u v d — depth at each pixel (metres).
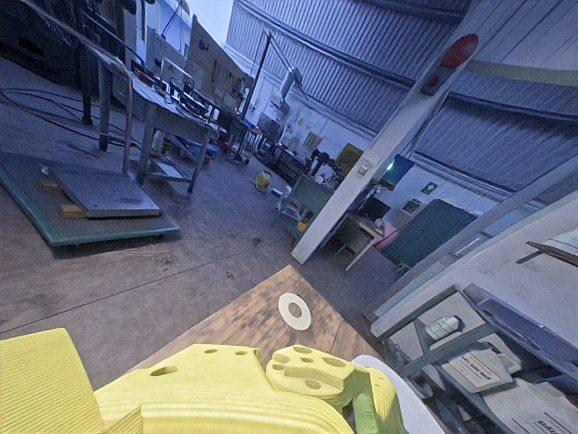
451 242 1.515
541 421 1.047
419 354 1.623
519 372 1.378
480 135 4.162
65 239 0.878
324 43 5.471
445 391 1.580
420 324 1.506
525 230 1.274
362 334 1.685
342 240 3.505
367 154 1.598
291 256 2.114
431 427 0.289
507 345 1.383
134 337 0.842
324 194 2.058
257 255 1.767
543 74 1.238
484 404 1.138
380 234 2.361
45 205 0.966
